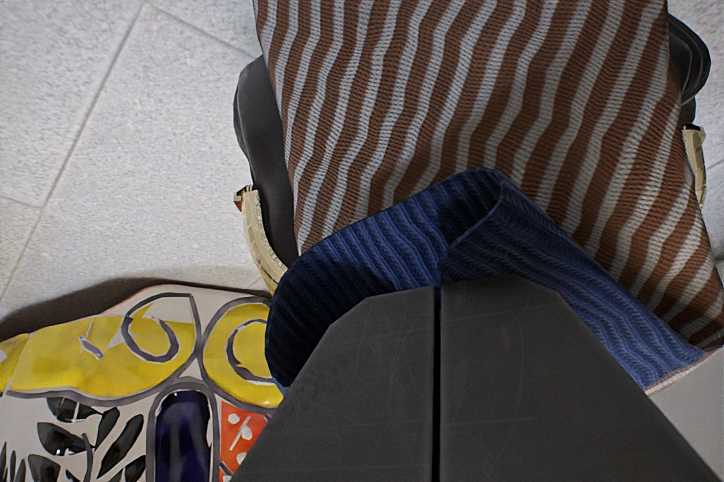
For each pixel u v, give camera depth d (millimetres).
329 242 105
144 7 154
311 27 115
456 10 104
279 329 106
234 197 138
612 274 101
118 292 284
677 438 58
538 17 100
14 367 259
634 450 58
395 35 109
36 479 218
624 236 100
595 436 61
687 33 131
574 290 90
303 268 107
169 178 212
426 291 86
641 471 57
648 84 97
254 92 142
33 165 206
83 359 242
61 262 260
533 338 73
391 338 81
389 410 71
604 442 60
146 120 188
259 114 139
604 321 94
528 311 77
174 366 249
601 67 98
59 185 215
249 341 266
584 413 63
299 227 118
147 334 254
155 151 200
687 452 57
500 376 70
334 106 115
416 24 107
